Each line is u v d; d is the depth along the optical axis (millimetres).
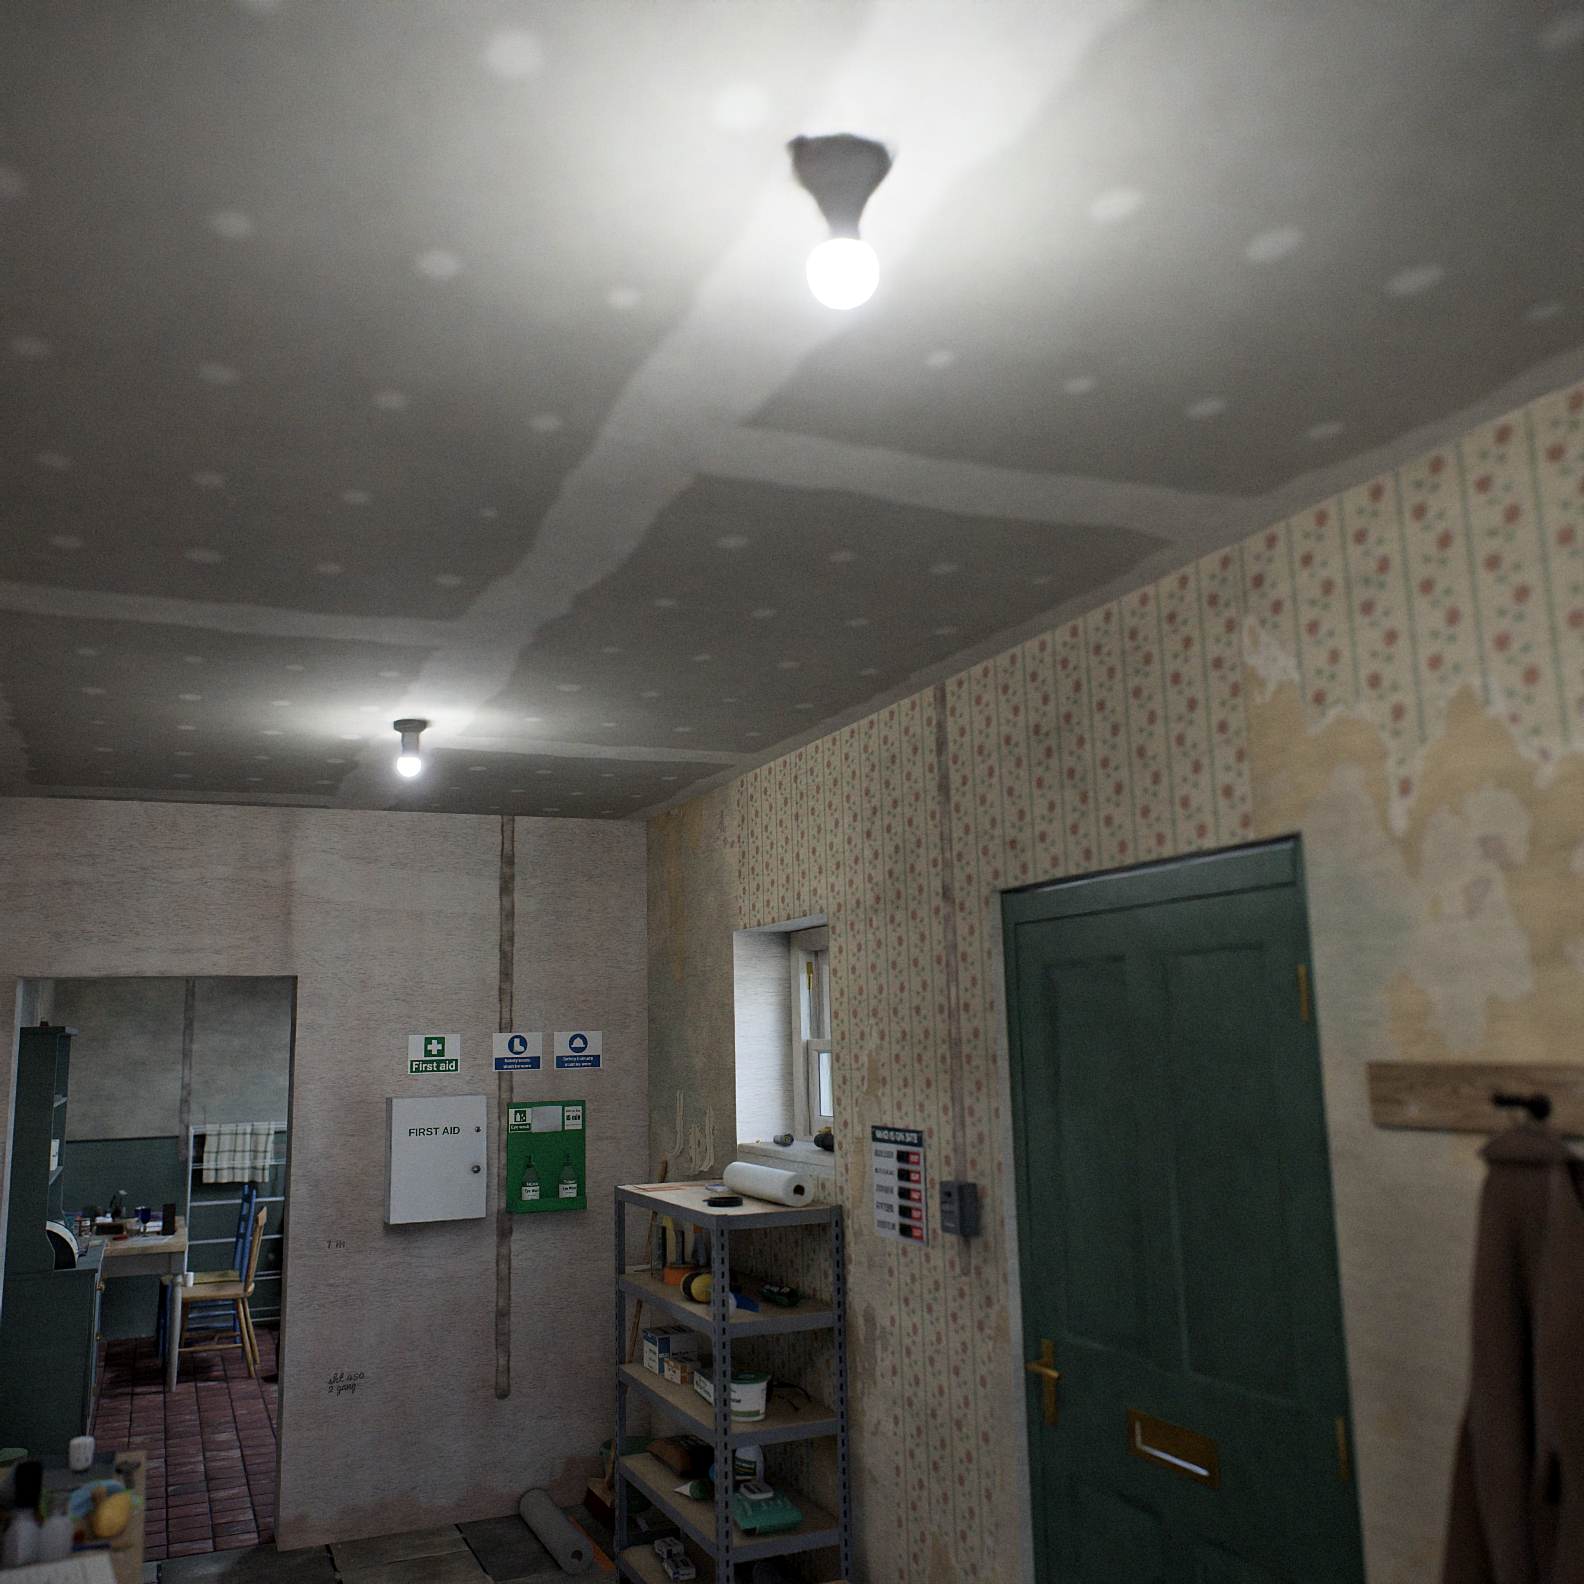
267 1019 9643
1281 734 2645
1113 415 2188
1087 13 1320
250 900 5453
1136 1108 3042
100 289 1755
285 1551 5127
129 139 1468
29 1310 6263
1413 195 1624
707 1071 5319
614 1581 4766
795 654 3516
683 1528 4199
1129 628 3083
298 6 1286
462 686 3750
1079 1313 3199
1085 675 3224
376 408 2102
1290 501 2568
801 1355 4447
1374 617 2452
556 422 2164
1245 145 1524
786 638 3373
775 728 4357
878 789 4140
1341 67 1403
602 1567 4890
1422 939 2328
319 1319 5306
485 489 2419
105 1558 2790
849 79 1403
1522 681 2177
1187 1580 2826
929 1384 3717
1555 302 1876
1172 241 1707
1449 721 2298
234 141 1475
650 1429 5721
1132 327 1915
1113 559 2862
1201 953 2889
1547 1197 2035
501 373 2001
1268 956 2698
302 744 4419
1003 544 2757
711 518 2581
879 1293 3993
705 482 2413
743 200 1602
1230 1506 2725
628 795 5489
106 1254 7510
